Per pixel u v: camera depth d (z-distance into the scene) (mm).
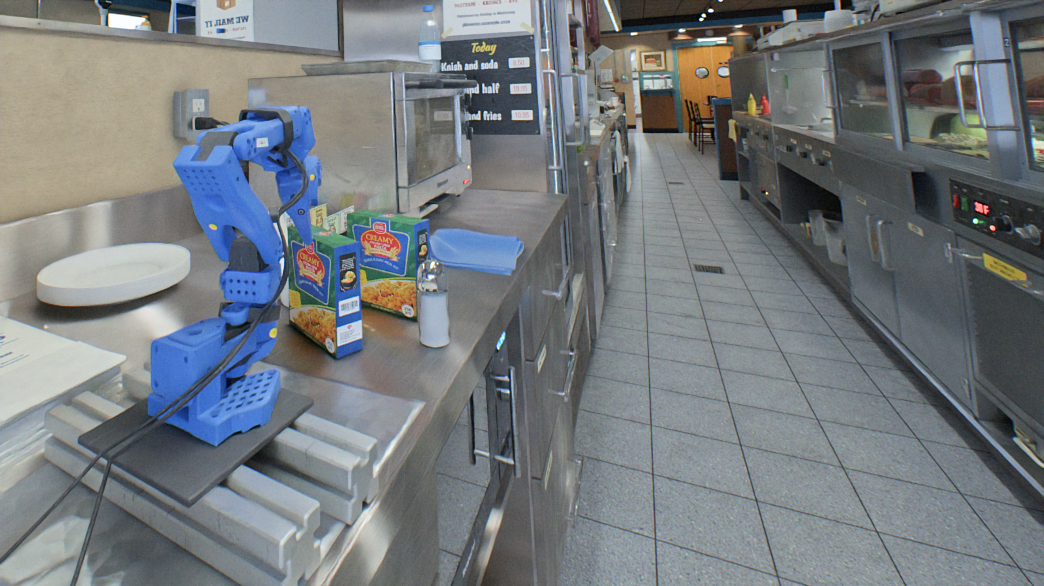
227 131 486
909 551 1364
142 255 968
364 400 547
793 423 1884
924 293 1885
